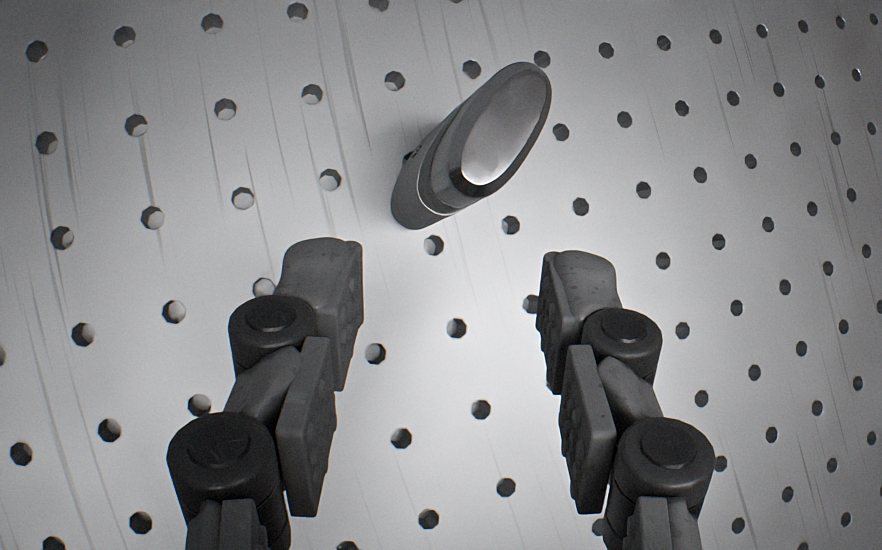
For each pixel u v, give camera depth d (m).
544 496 0.202
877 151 0.315
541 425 0.206
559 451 0.208
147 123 0.161
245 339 0.085
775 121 0.284
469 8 0.220
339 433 0.174
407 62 0.206
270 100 0.181
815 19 0.309
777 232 0.273
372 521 0.173
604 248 0.231
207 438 0.068
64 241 0.152
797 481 0.255
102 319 0.146
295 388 0.081
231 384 0.161
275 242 0.175
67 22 0.152
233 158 0.173
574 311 0.111
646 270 0.238
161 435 0.148
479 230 0.209
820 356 0.273
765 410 0.253
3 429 0.125
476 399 0.197
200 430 0.068
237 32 0.179
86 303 0.144
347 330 0.103
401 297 0.192
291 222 0.179
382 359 0.187
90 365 0.142
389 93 0.201
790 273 0.273
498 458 0.197
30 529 0.123
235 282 0.167
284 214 0.178
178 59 0.168
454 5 0.218
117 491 0.138
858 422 0.278
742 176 0.269
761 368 0.256
